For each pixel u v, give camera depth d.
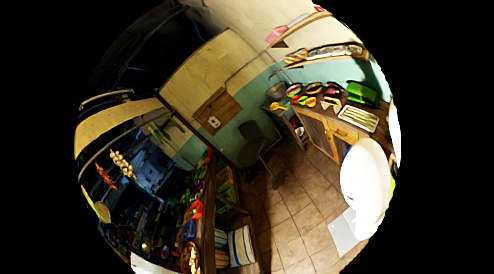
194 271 0.449
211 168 1.619
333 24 0.223
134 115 1.020
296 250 0.796
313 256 0.607
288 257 0.780
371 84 0.347
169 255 1.845
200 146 2.304
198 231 0.849
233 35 1.502
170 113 1.971
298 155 1.774
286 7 0.386
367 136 0.391
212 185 1.355
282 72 1.568
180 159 2.315
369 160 0.092
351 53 0.260
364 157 0.103
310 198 1.162
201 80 1.814
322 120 0.875
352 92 0.529
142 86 4.169
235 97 2.007
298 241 0.870
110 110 0.678
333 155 1.079
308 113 1.047
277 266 0.752
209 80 1.833
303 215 1.073
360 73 0.403
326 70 0.789
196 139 2.238
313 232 0.833
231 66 1.769
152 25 1.162
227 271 0.940
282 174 1.762
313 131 1.233
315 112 0.889
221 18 1.181
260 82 1.933
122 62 1.627
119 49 0.980
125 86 3.010
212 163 1.743
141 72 3.177
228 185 2.072
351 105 0.586
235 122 2.191
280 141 2.364
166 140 2.167
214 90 1.916
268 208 1.497
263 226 1.324
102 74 1.085
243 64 1.772
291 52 1.018
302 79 1.318
